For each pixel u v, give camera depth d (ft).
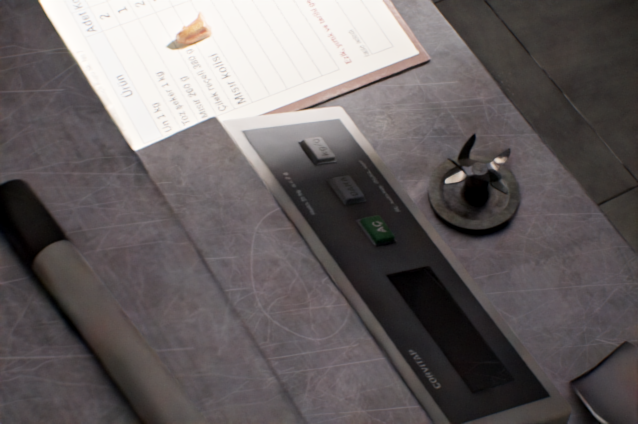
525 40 8.044
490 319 3.496
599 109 7.797
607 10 8.175
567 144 7.666
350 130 3.801
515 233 3.788
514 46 8.020
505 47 8.014
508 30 8.081
